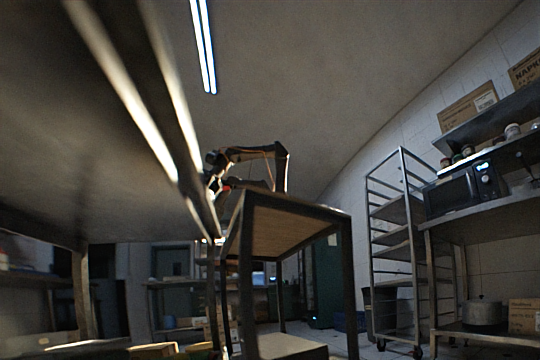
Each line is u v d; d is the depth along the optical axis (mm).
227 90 983
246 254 444
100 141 123
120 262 1651
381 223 2202
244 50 703
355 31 717
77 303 317
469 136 992
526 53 543
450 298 1459
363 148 2314
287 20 583
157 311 2709
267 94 1164
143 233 450
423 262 1770
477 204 781
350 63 989
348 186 2755
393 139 1805
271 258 1235
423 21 636
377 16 618
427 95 1274
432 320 1077
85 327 338
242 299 443
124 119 117
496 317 900
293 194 3500
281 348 770
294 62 905
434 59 927
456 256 1469
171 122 158
